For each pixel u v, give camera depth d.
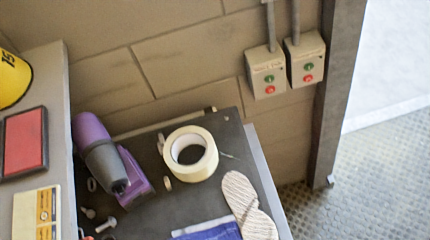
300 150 1.561
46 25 0.802
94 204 0.902
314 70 1.042
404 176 1.740
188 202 0.866
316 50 0.975
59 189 0.535
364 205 1.709
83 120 0.722
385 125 1.889
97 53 0.901
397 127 1.872
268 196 0.887
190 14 0.872
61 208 0.522
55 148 0.576
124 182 0.671
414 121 1.870
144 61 0.958
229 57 1.017
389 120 1.899
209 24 0.909
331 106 1.207
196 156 0.922
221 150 0.918
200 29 0.915
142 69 0.979
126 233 0.852
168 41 0.923
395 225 1.636
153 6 0.830
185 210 0.857
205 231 0.820
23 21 0.779
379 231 1.637
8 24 0.775
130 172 0.830
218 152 0.917
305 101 1.273
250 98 1.188
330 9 0.891
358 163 1.816
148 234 0.843
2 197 0.547
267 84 1.044
